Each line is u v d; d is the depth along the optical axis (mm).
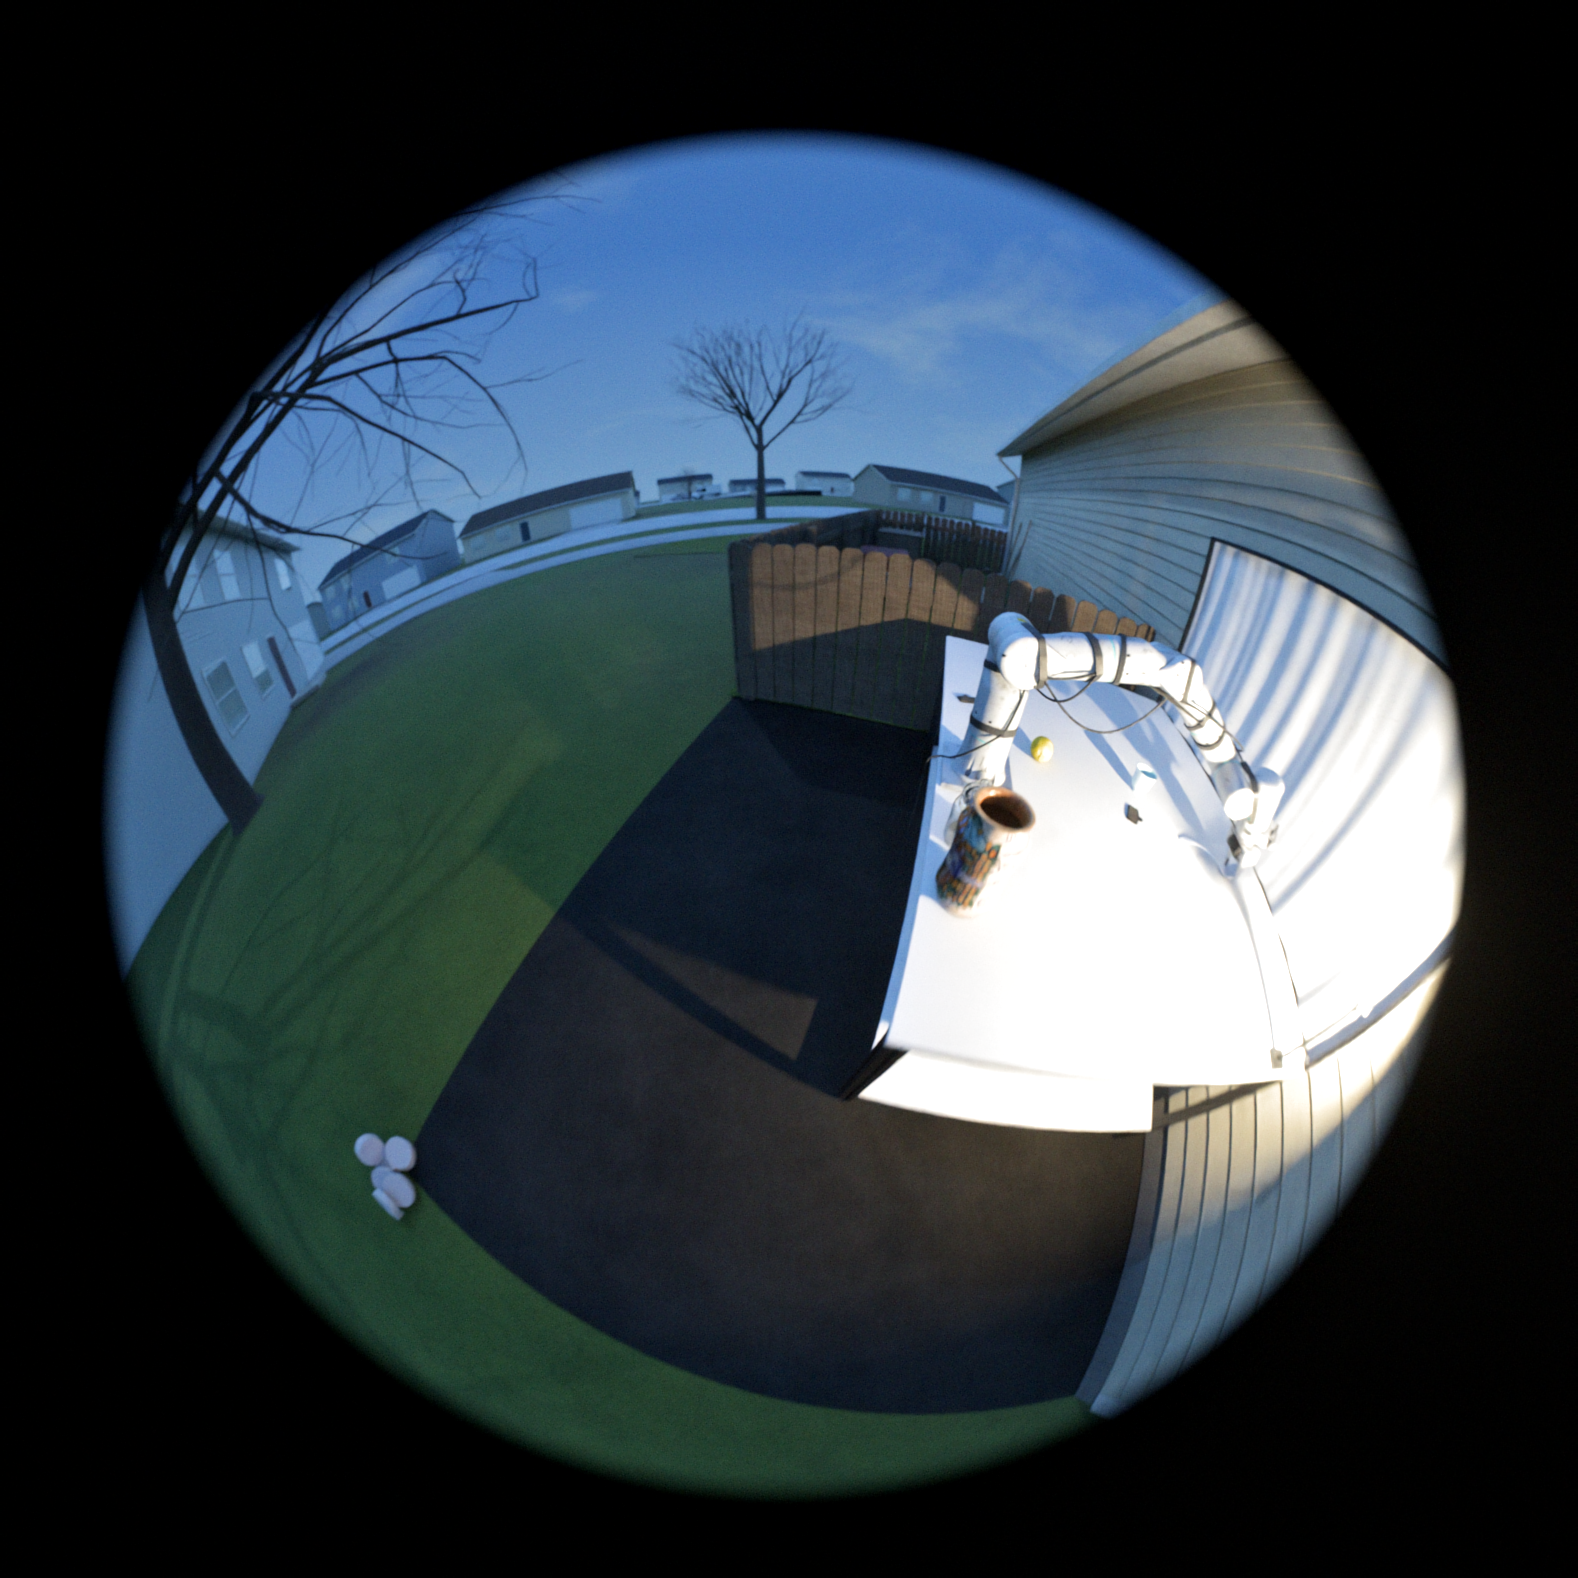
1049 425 2322
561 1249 733
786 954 1656
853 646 2533
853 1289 705
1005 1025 582
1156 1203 591
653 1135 1114
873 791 2364
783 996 1523
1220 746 620
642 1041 1371
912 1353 472
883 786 2395
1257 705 784
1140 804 969
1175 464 1034
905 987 650
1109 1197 754
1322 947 375
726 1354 504
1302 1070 283
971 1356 408
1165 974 591
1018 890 781
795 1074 1300
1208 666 1080
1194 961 594
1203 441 699
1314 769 492
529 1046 1299
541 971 1547
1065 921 717
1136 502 1614
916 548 6128
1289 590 493
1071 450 2623
